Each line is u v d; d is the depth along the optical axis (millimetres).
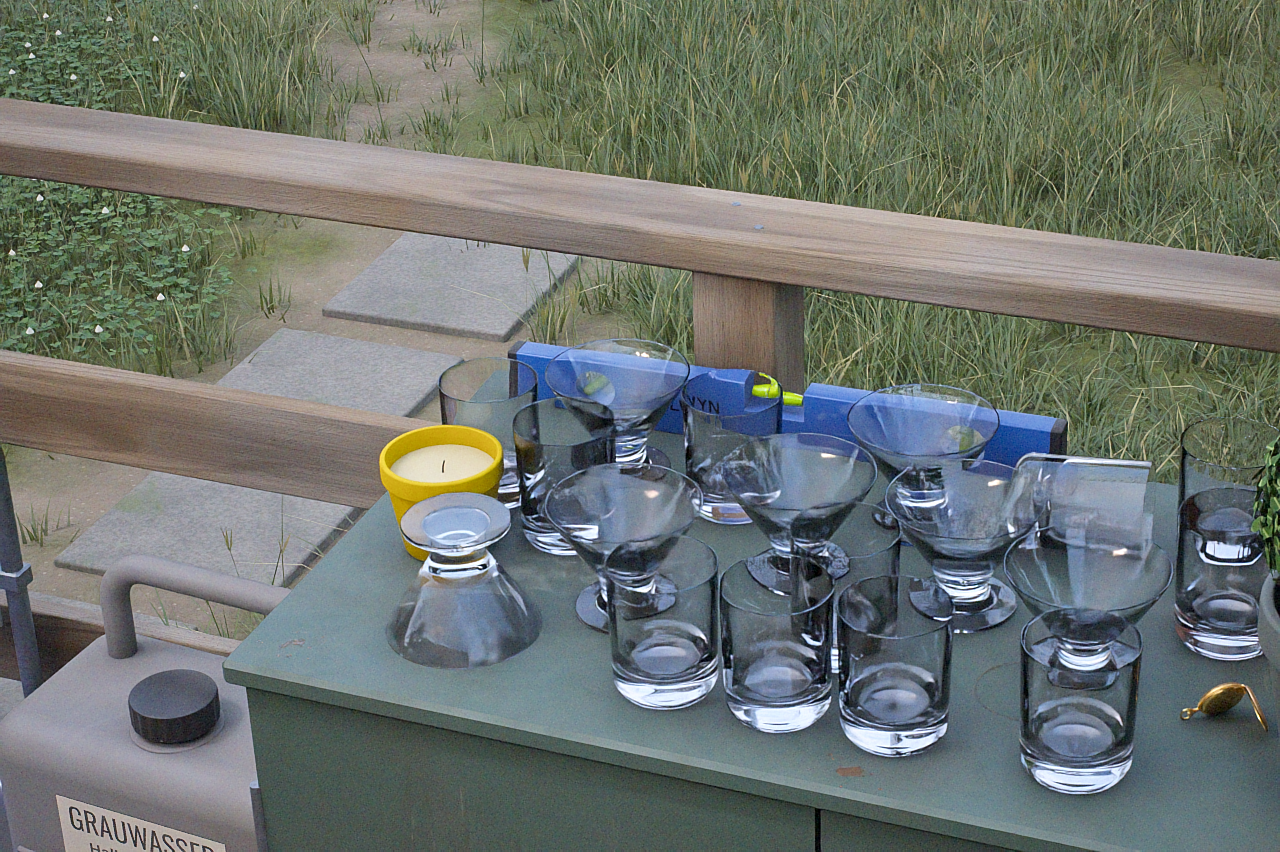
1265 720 1683
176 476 4598
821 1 6464
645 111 5888
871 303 5034
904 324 5071
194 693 2184
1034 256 1968
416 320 5170
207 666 2278
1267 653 1587
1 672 2602
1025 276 1938
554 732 1729
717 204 2073
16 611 2490
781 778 1675
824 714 1733
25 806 2236
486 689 1773
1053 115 5631
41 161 2240
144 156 2203
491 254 5429
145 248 5398
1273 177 5577
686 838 1738
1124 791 1648
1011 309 1950
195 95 6195
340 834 1861
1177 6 6404
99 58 6344
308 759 1839
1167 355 4884
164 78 6194
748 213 2056
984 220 5481
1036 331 4975
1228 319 1887
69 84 6190
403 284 5317
